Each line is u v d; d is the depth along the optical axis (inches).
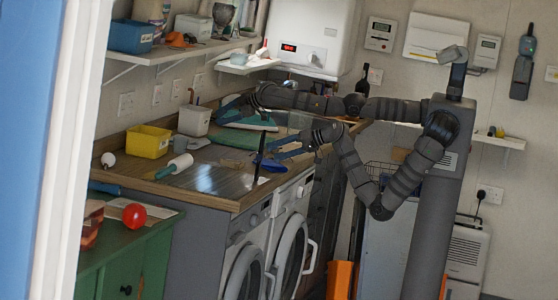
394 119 184.73
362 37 248.25
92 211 139.12
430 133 165.32
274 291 186.70
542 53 238.97
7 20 63.82
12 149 64.91
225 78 225.07
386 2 245.85
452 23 239.58
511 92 237.66
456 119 169.61
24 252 65.70
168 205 159.41
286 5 240.17
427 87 246.21
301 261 200.99
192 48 178.07
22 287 66.07
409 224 229.37
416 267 177.89
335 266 230.33
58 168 66.15
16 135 64.72
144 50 163.20
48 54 63.56
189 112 195.32
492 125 243.80
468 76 243.64
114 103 172.87
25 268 65.84
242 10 236.35
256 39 207.58
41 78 63.87
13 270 66.03
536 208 243.86
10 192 65.33
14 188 65.24
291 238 188.15
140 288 157.03
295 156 193.86
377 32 245.47
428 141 165.68
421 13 241.08
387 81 248.23
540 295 246.22
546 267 245.05
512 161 243.78
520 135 242.58
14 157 64.95
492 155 244.70
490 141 236.13
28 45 63.75
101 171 161.79
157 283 159.27
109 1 68.18
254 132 208.72
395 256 227.87
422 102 184.23
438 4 243.09
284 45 241.35
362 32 248.09
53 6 63.08
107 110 170.79
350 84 250.38
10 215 65.55
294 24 240.31
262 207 175.42
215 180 167.07
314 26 239.30
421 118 184.25
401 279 227.36
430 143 165.62
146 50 163.96
